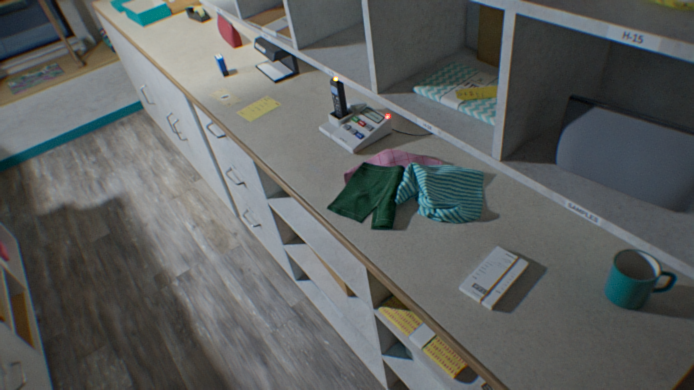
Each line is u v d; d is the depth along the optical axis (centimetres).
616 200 73.5
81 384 203.4
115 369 206.3
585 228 111.1
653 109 86.4
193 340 211.3
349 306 170.0
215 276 237.0
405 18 100.6
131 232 270.6
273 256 228.3
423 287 105.5
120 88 358.8
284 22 141.9
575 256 105.7
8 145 333.2
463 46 116.2
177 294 232.1
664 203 70.1
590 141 73.8
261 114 169.8
